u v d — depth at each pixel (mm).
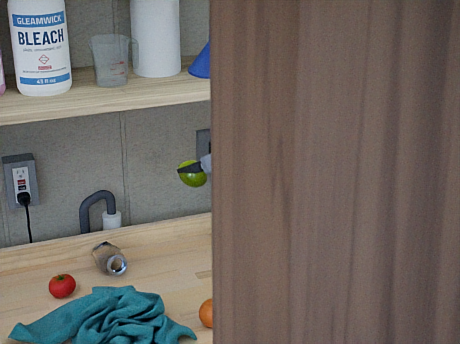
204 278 1892
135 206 2122
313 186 261
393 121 262
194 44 2002
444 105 266
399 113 261
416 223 282
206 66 1845
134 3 1795
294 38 245
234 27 293
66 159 2003
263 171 286
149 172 2097
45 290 1850
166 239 2052
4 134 1924
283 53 255
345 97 252
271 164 278
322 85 247
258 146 287
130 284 1870
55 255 1960
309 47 242
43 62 1699
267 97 273
